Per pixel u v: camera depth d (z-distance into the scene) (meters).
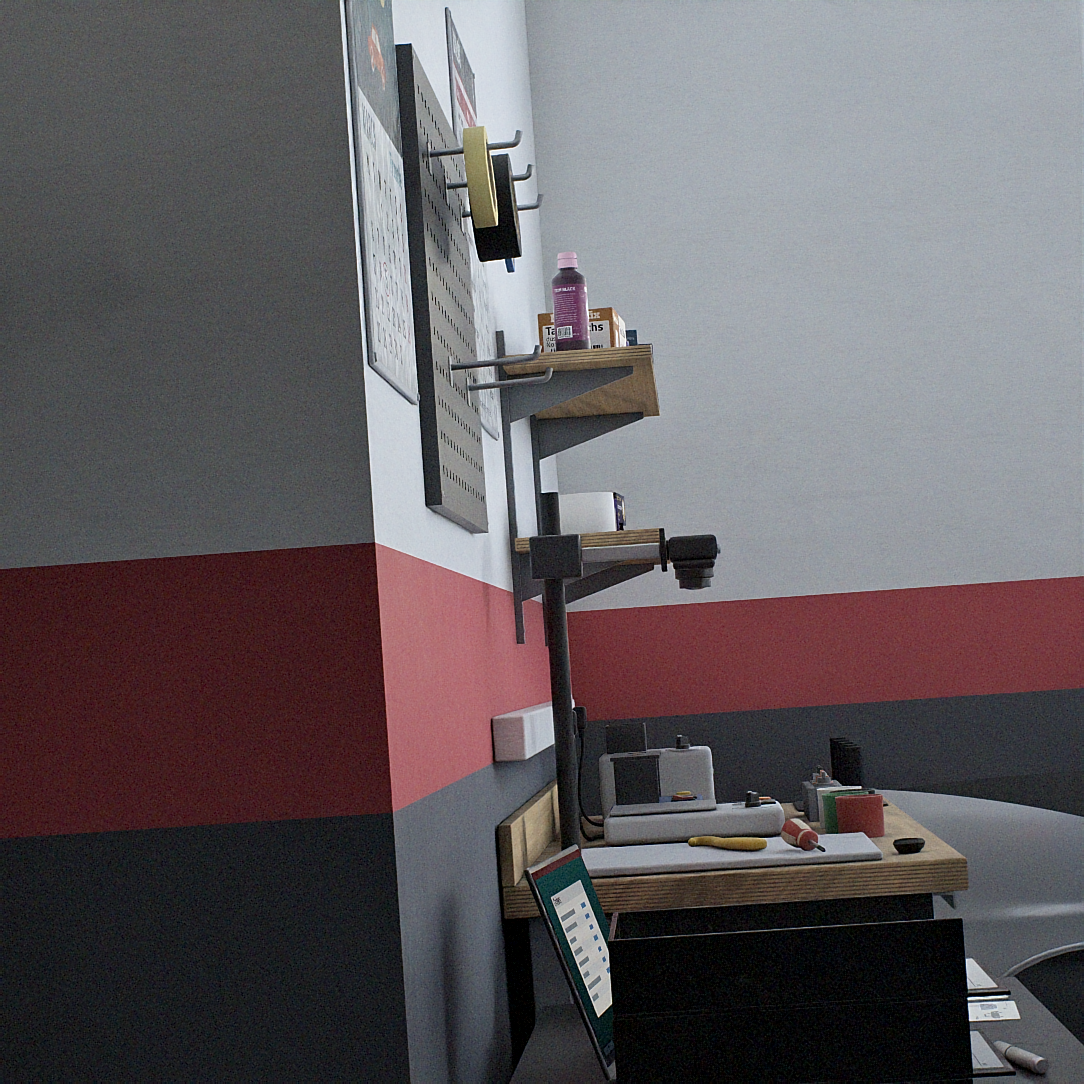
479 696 3.314
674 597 5.710
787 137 5.741
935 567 5.679
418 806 2.528
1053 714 5.650
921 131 5.724
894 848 3.598
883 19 5.740
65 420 2.354
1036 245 5.698
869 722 5.673
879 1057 2.172
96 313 2.356
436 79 3.330
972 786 5.265
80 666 2.343
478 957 3.044
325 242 2.347
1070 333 5.685
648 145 5.759
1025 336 5.691
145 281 2.355
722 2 5.763
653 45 5.768
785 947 2.180
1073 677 5.651
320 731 2.327
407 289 2.710
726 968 2.182
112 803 2.335
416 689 2.584
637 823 3.910
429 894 2.570
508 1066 3.353
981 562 5.674
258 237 2.351
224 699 2.334
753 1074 2.177
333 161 2.350
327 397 2.341
